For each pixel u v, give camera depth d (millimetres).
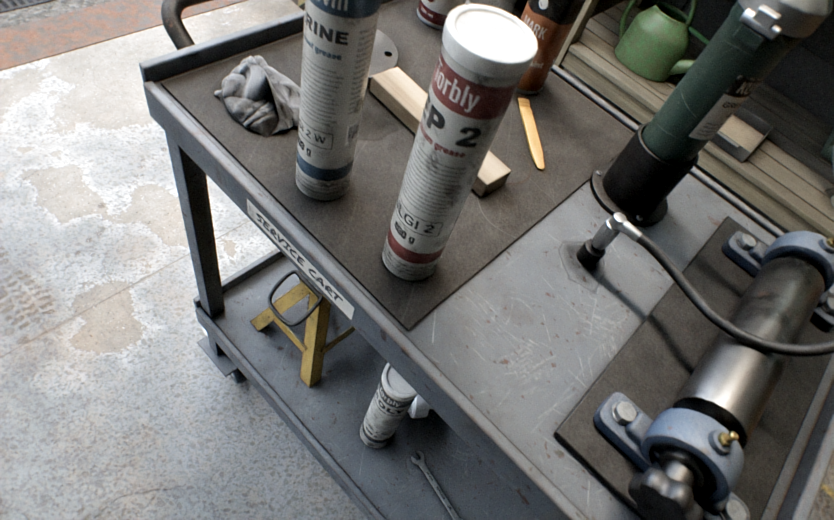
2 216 1318
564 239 595
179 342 1243
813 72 1993
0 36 1643
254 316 999
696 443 402
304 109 463
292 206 532
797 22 440
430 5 745
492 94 337
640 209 630
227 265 1383
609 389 491
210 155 545
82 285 1266
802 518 447
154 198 1447
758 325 492
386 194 569
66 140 1487
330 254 514
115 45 1739
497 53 322
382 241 533
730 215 685
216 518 1063
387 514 860
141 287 1297
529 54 326
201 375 1212
